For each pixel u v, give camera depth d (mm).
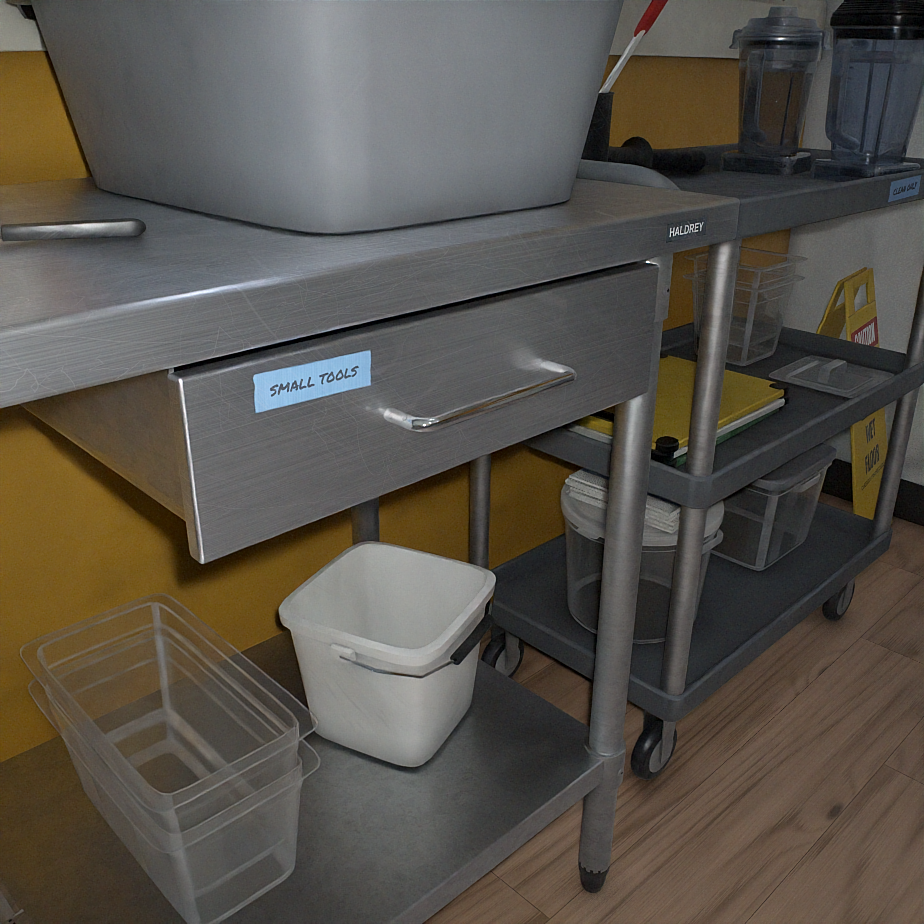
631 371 821
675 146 1762
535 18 664
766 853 1248
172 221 704
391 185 643
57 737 1109
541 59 687
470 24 625
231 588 1324
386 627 1221
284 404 565
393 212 656
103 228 626
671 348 1741
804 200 1085
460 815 1001
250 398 547
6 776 1045
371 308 576
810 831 1284
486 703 1178
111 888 904
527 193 746
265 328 525
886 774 1387
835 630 1747
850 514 1768
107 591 1183
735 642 1431
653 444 1216
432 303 611
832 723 1498
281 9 557
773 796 1347
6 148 944
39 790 1026
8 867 924
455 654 1011
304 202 631
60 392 453
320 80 578
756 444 1306
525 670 1633
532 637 1431
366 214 642
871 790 1356
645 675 1354
